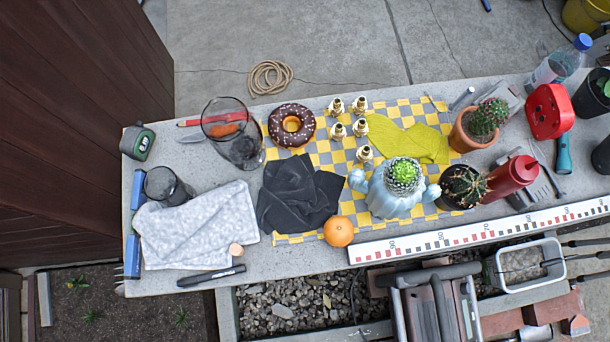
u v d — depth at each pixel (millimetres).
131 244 670
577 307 1262
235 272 680
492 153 754
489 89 749
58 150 791
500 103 606
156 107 1493
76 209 834
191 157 764
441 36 1860
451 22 1886
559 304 1270
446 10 1911
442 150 753
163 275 694
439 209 718
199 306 1418
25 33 693
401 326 967
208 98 1773
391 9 1917
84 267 1474
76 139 874
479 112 643
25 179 663
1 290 1377
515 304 1226
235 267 683
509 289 1162
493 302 1232
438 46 1842
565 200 720
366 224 714
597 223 1554
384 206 607
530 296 1232
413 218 717
